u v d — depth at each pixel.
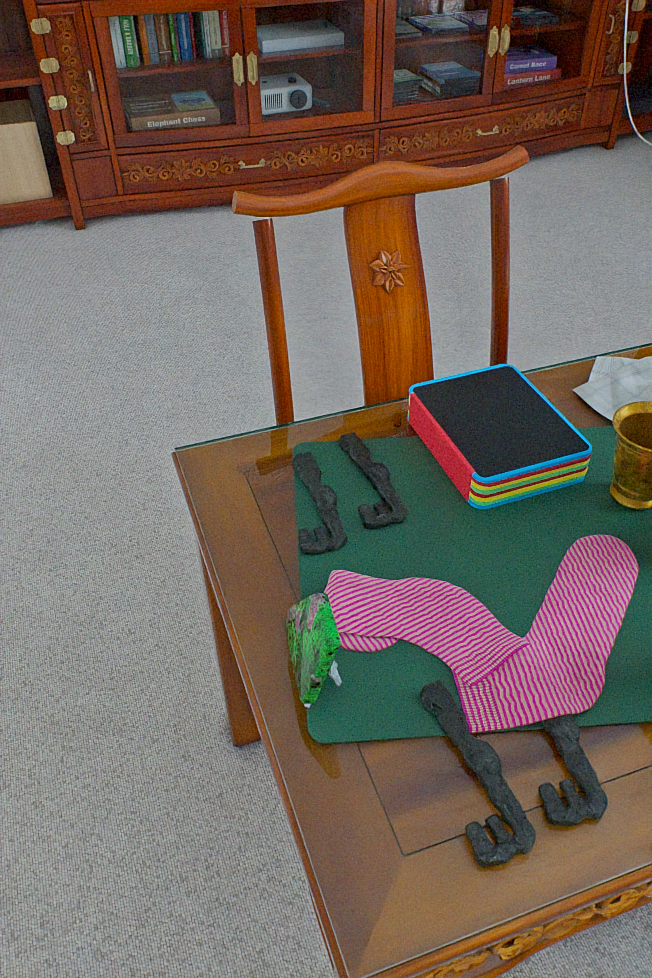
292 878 1.094
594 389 0.960
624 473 0.792
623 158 2.998
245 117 2.493
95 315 2.200
